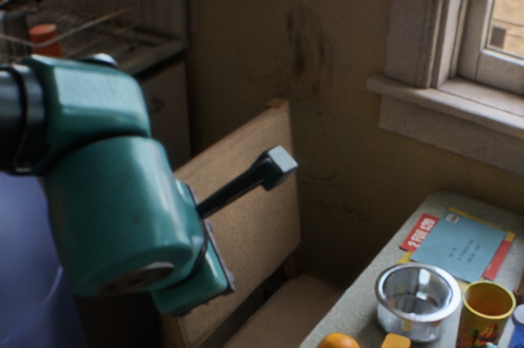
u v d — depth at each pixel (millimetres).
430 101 1294
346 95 1436
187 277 449
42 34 1227
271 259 1379
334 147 1538
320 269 1808
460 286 1165
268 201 1306
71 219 336
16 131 309
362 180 1558
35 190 1000
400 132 1408
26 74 313
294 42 1412
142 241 341
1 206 891
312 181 1633
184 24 1477
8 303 924
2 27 1333
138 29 1543
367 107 1430
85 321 1557
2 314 919
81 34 1543
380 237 1638
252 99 1565
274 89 1516
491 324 944
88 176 338
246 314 1577
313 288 1510
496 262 1226
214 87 1597
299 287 1508
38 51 1248
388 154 1480
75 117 329
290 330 1406
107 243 334
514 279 1200
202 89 1620
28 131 312
